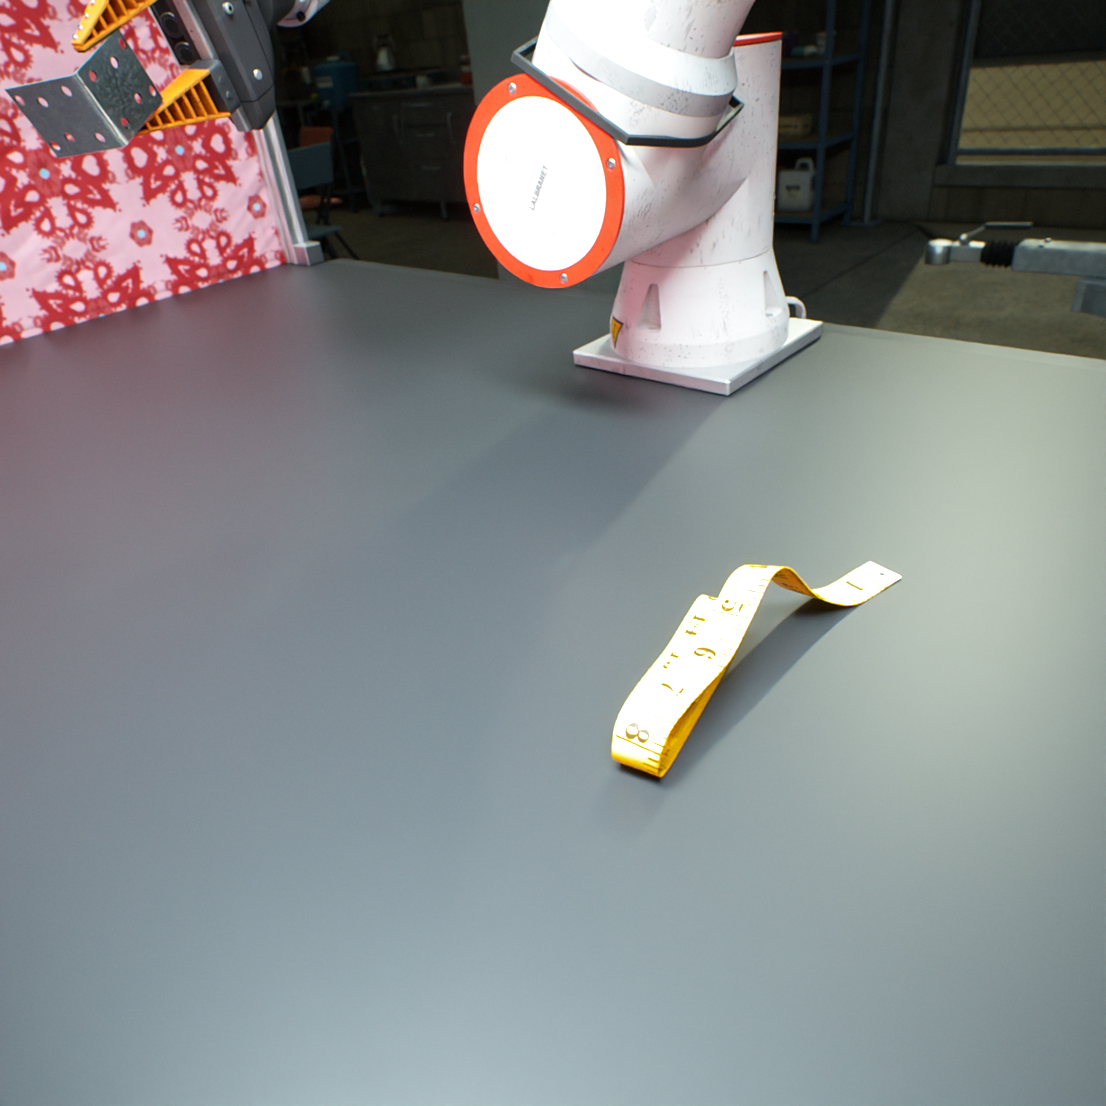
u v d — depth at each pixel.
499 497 0.507
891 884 0.260
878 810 0.284
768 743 0.315
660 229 0.508
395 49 6.777
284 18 0.549
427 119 5.881
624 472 0.518
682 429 0.564
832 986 0.235
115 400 0.737
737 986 0.238
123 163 0.983
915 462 0.491
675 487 0.495
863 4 4.235
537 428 0.590
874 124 4.544
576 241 0.478
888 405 0.564
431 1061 0.228
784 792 0.295
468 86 5.472
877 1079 0.214
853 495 0.466
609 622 0.389
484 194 0.501
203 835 0.304
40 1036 0.246
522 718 0.340
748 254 0.604
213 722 0.357
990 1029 0.221
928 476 0.476
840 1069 0.216
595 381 0.657
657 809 0.294
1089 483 0.452
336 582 0.443
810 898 0.259
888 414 0.551
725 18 0.415
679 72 0.422
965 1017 0.224
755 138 0.557
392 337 0.815
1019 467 0.474
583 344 0.738
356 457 0.579
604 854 0.280
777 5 4.705
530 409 0.622
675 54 0.419
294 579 0.450
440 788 0.312
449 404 0.647
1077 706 0.315
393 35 6.718
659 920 0.257
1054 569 0.389
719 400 0.600
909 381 0.595
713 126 0.463
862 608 0.379
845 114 4.738
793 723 0.322
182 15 0.488
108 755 0.346
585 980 0.244
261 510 0.524
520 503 0.497
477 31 2.944
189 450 0.620
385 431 0.614
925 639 0.356
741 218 0.587
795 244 4.599
